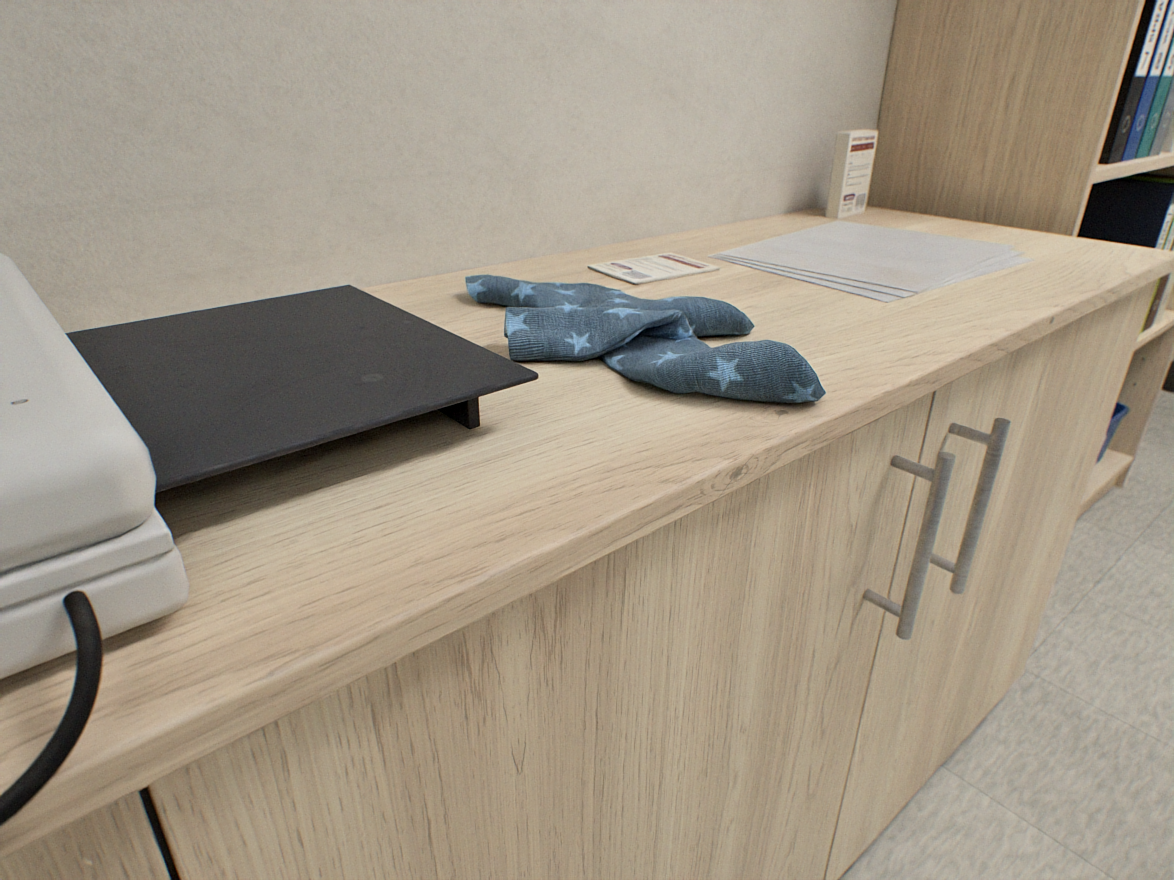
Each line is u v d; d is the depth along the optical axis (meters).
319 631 0.286
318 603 0.301
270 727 0.286
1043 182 1.048
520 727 0.388
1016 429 0.756
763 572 0.506
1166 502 1.820
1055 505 0.966
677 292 0.722
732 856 0.644
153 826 0.291
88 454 0.246
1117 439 1.857
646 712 0.467
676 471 0.402
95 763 0.234
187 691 0.258
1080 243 0.946
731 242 0.930
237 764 0.282
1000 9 1.030
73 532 0.250
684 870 0.587
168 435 0.354
